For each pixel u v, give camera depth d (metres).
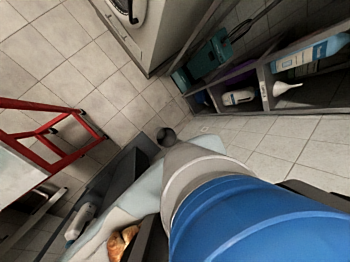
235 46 0.713
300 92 0.508
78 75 0.765
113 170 1.028
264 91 0.466
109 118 0.942
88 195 0.742
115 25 0.616
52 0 0.600
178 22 0.472
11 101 0.315
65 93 0.758
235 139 0.602
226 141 0.643
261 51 0.623
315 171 0.280
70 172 0.904
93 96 0.845
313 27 0.415
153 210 0.312
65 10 0.638
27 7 0.563
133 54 0.766
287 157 0.356
